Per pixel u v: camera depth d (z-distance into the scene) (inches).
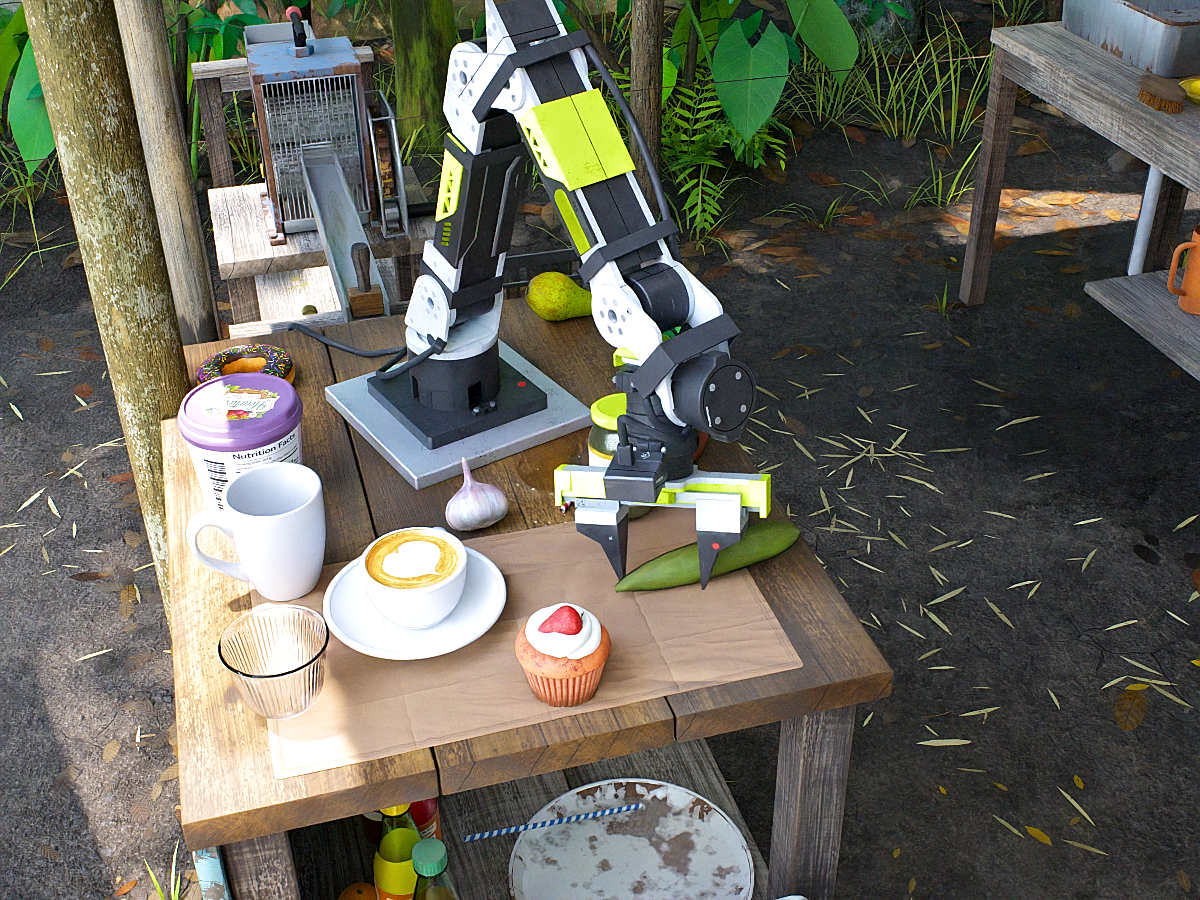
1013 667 97.00
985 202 135.43
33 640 100.69
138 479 60.66
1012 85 129.34
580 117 45.01
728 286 145.89
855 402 126.39
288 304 105.49
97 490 116.33
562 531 51.67
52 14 49.23
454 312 53.82
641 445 45.65
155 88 110.57
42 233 153.56
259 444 49.94
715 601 48.24
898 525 110.86
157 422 58.60
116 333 56.28
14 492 116.25
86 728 93.22
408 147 170.79
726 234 156.29
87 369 133.16
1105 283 122.12
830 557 107.55
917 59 191.04
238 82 107.20
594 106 45.38
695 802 62.62
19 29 141.88
